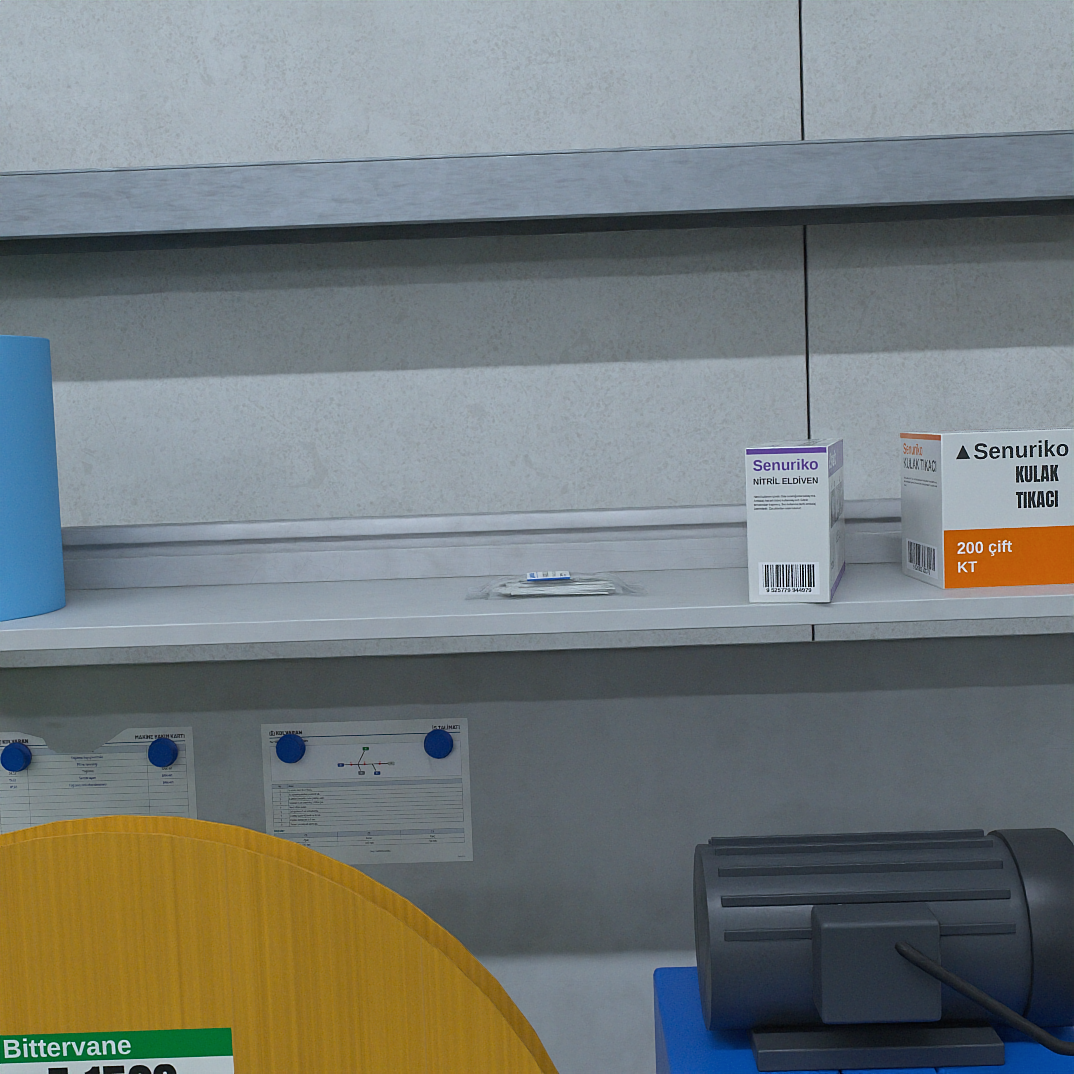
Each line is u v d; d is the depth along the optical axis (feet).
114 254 5.341
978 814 4.824
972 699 4.794
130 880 2.921
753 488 3.817
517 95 5.271
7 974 2.941
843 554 4.419
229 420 5.381
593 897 4.868
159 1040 2.945
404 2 5.252
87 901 2.926
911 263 5.294
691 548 4.685
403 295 5.334
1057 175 4.747
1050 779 4.810
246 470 5.395
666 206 4.776
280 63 5.277
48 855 2.920
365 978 2.929
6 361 4.013
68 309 5.359
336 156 5.299
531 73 5.264
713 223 5.275
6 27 5.283
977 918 3.293
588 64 5.258
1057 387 5.320
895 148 4.749
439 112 5.281
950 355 5.317
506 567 4.700
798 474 3.784
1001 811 4.821
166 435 5.390
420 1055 2.939
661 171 4.767
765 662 4.796
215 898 2.921
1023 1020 3.107
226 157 5.306
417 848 4.864
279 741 4.823
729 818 4.839
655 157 4.764
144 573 4.722
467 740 4.833
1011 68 5.234
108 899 2.925
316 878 2.914
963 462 3.950
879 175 4.756
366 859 4.870
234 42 5.274
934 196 4.759
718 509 4.713
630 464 5.369
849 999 3.174
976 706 4.795
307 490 5.397
